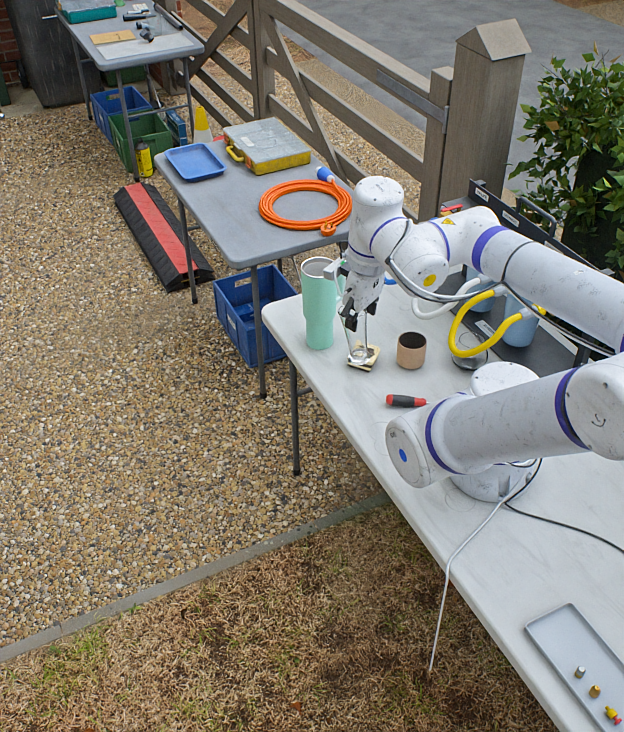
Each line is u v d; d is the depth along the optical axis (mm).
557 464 1804
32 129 5144
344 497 2677
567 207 2228
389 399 1945
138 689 2166
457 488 1755
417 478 1552
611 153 2158
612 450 1002
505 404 1249
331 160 3395
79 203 4345
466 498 1733
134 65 4029
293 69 3475
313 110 3427
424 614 2325
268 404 3048
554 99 2159
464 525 1676
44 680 2180
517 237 1381
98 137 5019
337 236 2628
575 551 1617
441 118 2503
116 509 2660
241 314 3398
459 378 2043
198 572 2453
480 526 1666
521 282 1332
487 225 1438
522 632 1479
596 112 2116
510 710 2096
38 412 3044
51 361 3285
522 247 1351
